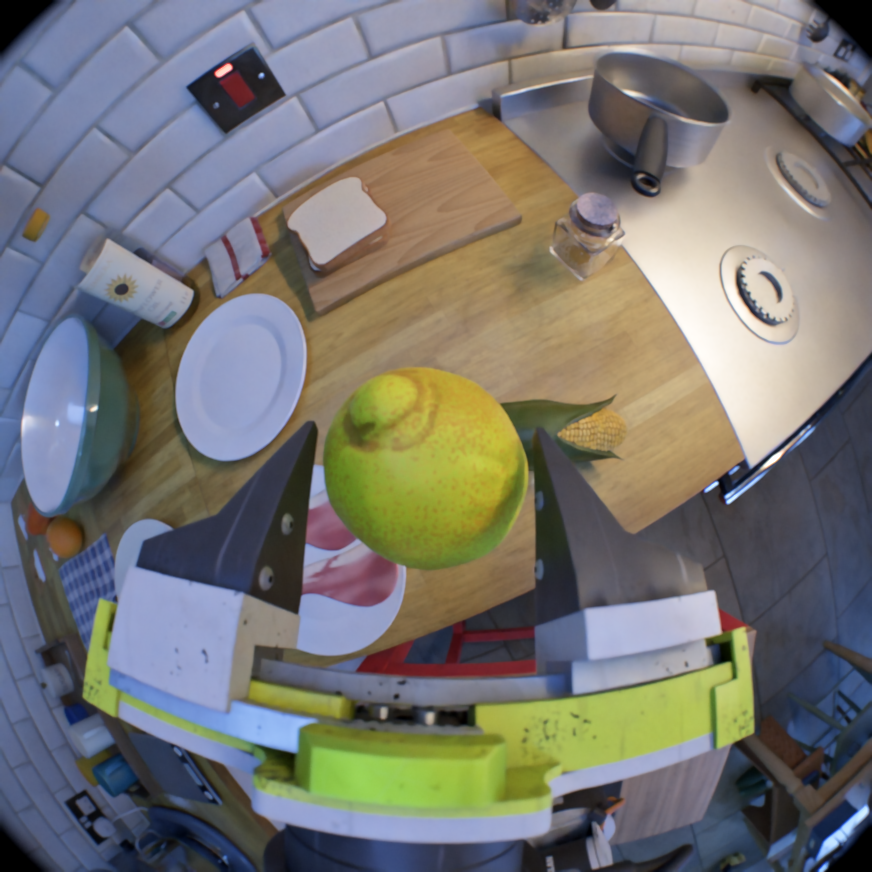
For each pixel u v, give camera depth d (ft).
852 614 2.746
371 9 0.648
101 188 0.772
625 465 1.042
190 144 0.865
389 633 1.116
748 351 1.013
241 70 0.681
